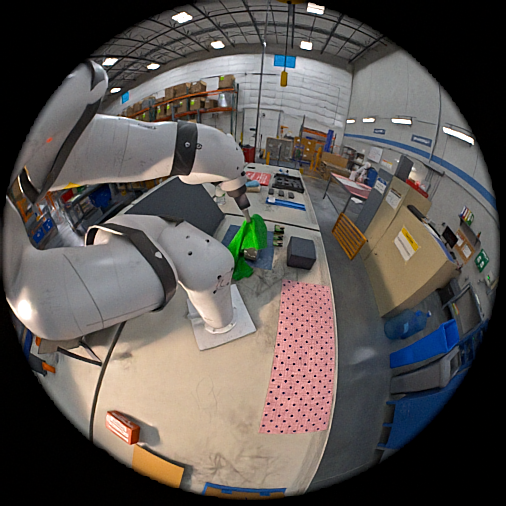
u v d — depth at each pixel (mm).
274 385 286
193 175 238
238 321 412
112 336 301
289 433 167
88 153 57
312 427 172
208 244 201
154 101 6693
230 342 376
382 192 1444
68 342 136
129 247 111
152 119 7745
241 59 4552
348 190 2029
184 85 5527
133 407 155
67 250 56
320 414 202
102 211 2013
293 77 5243
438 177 1329
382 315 1151
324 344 370
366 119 4129
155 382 245
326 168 4454
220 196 884
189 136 132
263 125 8522
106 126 60
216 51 3897
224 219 815
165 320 396
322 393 253
